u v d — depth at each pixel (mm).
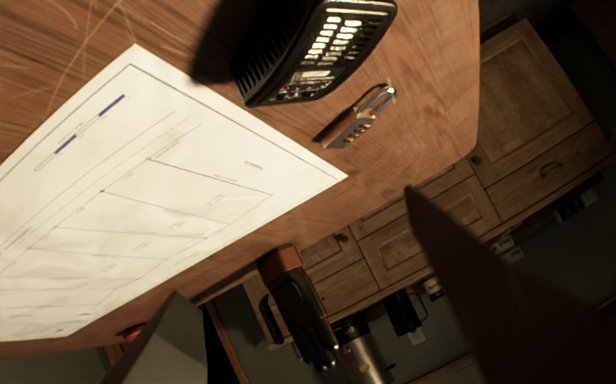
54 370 2871
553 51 2467
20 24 211
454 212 2097
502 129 2062
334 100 462
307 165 584
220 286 1003
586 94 2370
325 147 522
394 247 2175
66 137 317
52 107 282
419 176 900
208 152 441
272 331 918
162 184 456
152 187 452
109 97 303
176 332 106
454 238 72
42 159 324
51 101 277
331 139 515
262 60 303
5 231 385
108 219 468
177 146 405
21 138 292
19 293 533
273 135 470
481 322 54
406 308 2241
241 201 595
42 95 268
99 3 229
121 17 246
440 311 2528
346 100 473
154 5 251
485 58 2128
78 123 310
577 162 1913
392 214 2198
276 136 475
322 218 855
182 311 112
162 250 629
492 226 2024
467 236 71
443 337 2500
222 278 941
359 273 2216
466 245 69
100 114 314
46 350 879
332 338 842
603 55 2228
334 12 266
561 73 1982
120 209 461
